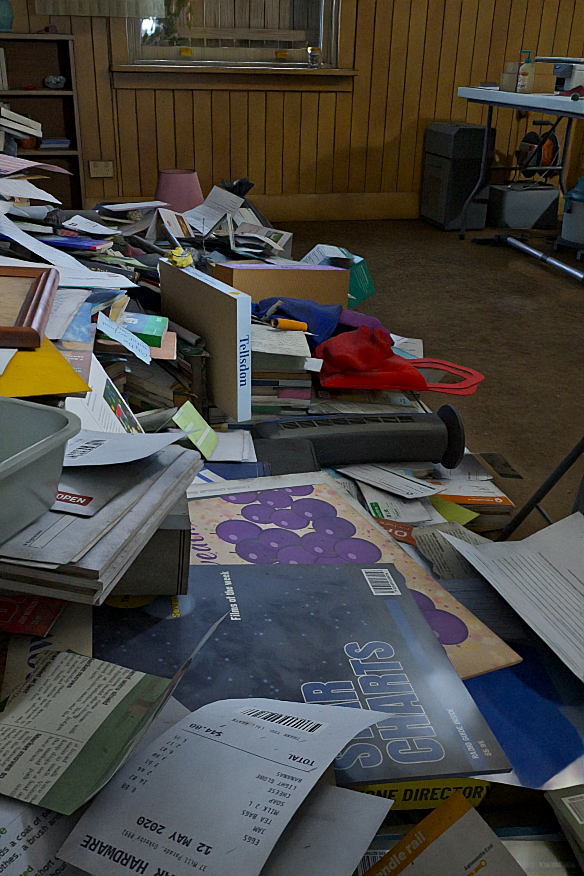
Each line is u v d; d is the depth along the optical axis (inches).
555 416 85.69
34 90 145.66
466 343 106.48
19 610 20.08
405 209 183.77
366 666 20.35
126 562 18.58
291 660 20.16
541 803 26.41
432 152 173.54
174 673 19.14
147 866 12.14
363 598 23.11
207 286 57.21
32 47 150.91
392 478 60.73
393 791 25.07
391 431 63.13
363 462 63.76
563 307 122.87
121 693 15.85
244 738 14.71
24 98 154.34
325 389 69.03
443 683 20.14
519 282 135.66
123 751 13.76
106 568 17.00
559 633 29.15
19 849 12.96
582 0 173.26
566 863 22.41
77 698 15.85
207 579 22.90
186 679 19.01
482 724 18.95
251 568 23.73
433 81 173.08
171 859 12.20
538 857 22.49
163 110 162.33
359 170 177.65
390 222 180.23
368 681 19.83
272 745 14.51
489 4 168.88
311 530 26.68
